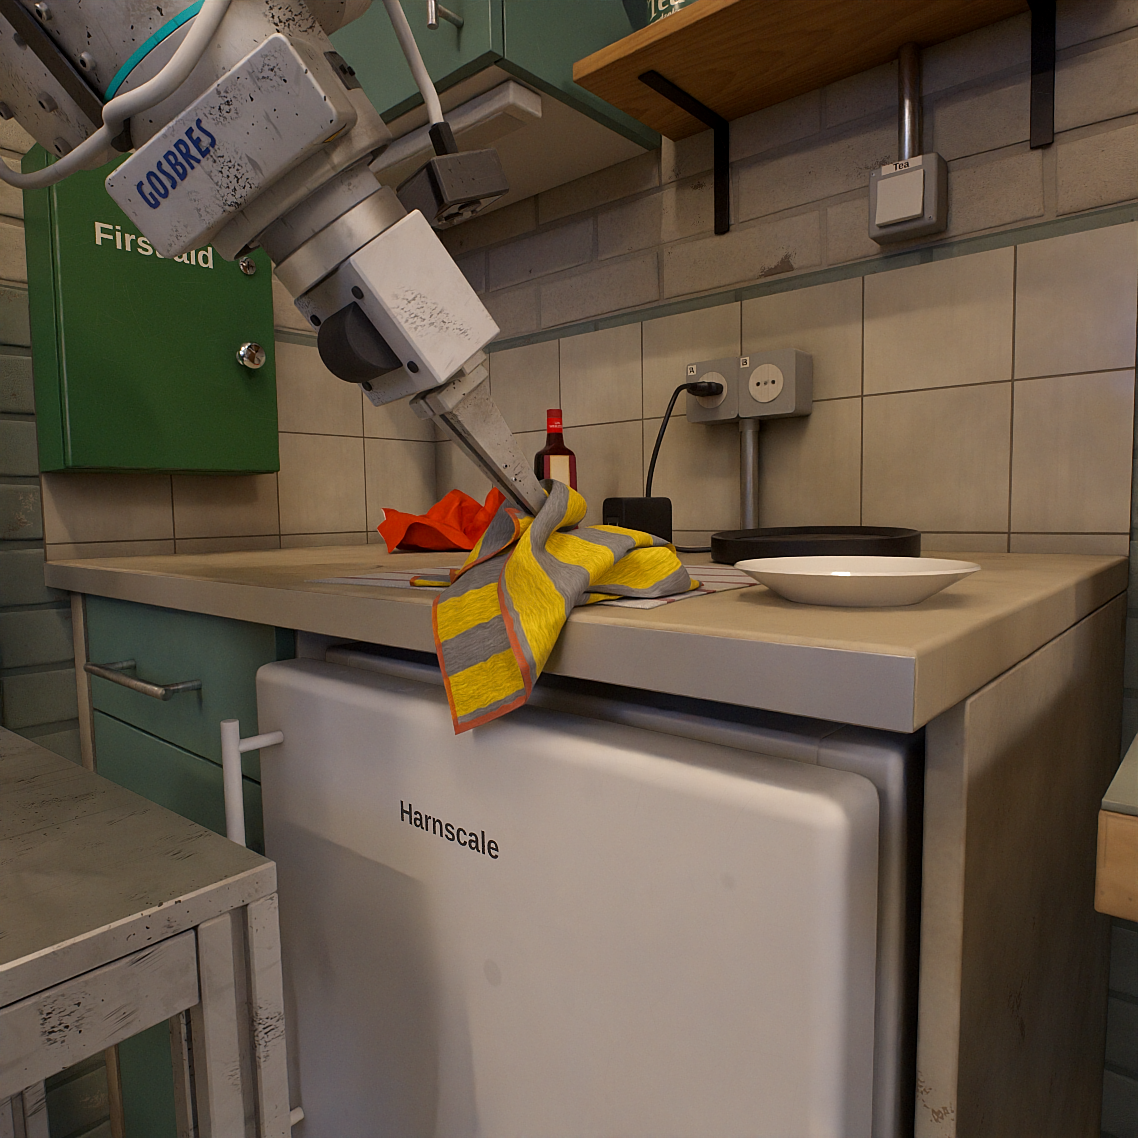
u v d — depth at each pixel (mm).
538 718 434
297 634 647
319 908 565
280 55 286
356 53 949
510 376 1227
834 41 791
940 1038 347
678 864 352
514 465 431
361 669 577
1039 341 753
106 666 814
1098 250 716
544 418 1186
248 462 1005
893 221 799
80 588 851
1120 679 711
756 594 453
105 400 877
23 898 346
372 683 530
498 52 808
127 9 291
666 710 433
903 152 805
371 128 341
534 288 1195
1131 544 724
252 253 997
